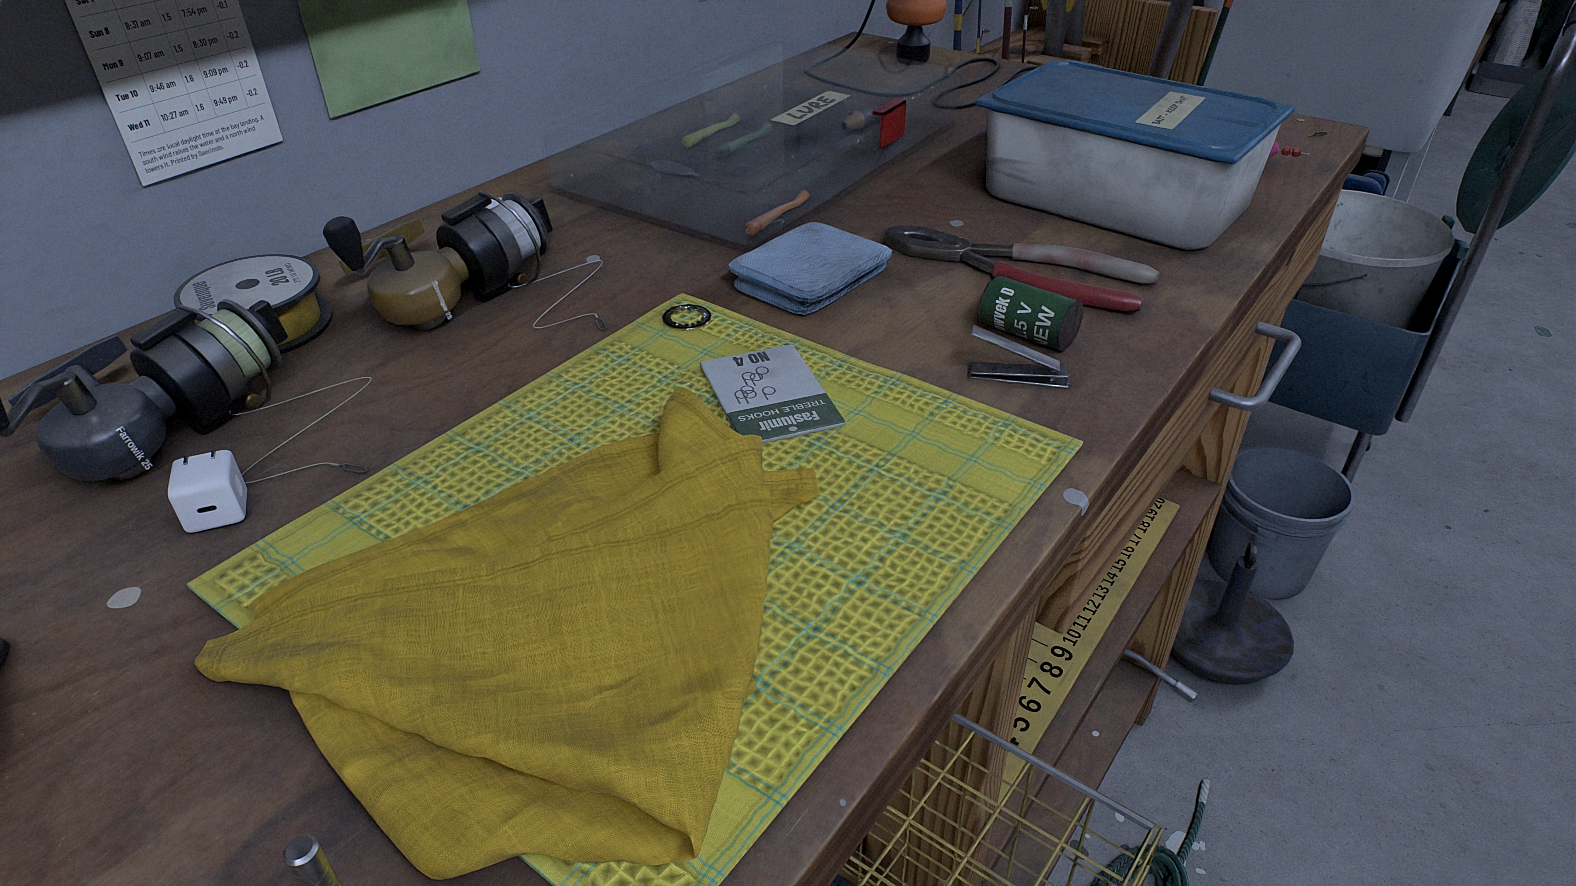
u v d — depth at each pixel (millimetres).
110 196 641
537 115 896
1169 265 733
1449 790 1396
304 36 704
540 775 372
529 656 423
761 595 447
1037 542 496
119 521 514
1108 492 559
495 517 506
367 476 542
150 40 624
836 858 384
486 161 869
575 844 350
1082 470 542
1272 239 766
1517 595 1694
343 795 385
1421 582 1720
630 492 499
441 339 657
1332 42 1883
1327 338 1630
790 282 675
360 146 768
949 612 459
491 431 569
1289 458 1718
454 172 846
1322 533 1583
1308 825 1355
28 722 414
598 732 381
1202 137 715
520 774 379
